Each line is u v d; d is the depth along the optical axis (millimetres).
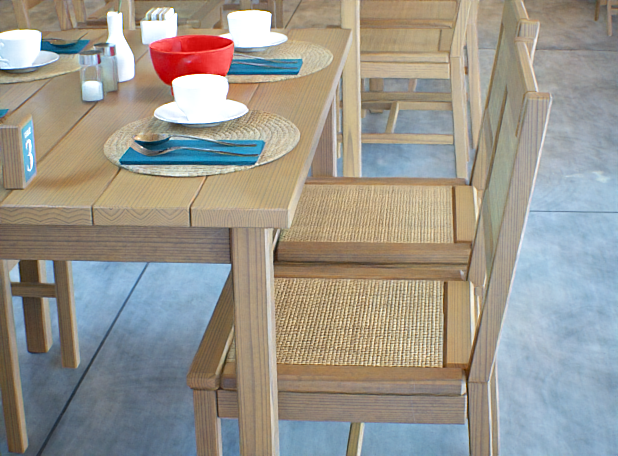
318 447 2715
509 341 3175
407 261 2481
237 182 1899
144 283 3568
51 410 2883
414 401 1993
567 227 3910
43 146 2095
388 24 4545
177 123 2180
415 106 4515
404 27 4422
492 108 2671
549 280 3529
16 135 1861
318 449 2707
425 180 2870
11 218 1831
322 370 2011
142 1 5015
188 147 1984
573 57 6029
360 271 2385
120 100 2358
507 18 2577
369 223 2630
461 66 4431
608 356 3080
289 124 2163
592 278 3534
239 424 1942
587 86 5514
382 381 1981
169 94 2389
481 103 5270
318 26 6771
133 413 2867
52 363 3108
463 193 2783
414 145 4735
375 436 2753
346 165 4094
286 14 7095
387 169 4475
